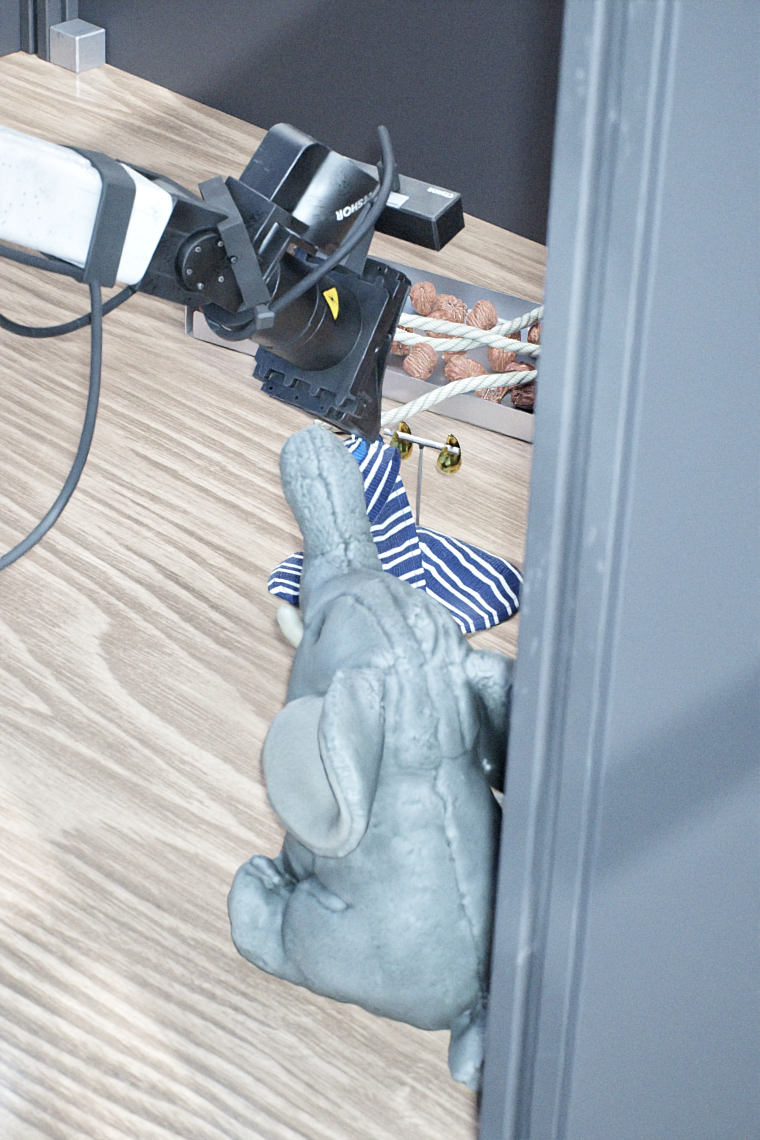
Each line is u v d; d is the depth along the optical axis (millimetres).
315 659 1543
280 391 1823
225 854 1704
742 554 1074
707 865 1147
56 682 1854
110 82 2736
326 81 2573
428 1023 1552
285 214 1698
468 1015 1548
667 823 1110
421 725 1514
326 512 1578
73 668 1869
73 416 2162
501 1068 1163
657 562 1032
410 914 1521
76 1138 1491
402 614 1531
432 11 2453
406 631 1524
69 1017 1573
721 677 1098
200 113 2679
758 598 1095
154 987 1597
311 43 2569
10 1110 1507
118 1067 1539
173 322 2304
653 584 1036
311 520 1583
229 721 1824
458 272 2406
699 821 1128
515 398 2189
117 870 1687
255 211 1700
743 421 1038
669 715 1080
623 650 1038
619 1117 1175
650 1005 1157
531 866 1110
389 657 1514
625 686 1049
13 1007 1578
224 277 1674
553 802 1100
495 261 2427
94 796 1749
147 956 1620
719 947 1182
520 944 1129
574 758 1069
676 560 1041
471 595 1945
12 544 1999
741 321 1012
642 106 938
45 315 2306
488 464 2125
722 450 1035
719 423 1027
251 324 1716
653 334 974
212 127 2651
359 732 1481
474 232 2476
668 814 1108
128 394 2196
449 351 2233
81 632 1906
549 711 1077
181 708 1834
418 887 1520
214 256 1662
